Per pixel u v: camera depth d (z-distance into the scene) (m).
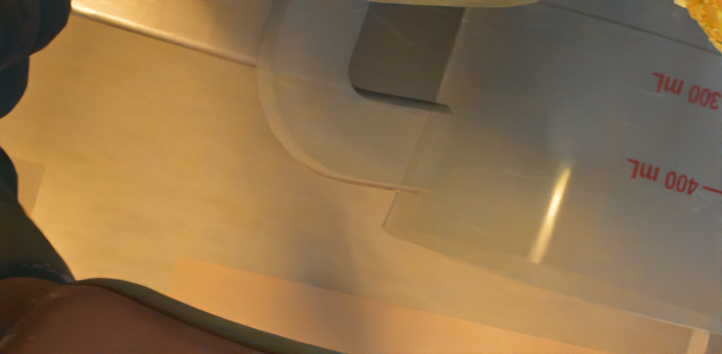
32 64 0.545
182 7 0.531
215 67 0.561
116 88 0.553
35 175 0.549
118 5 0.526
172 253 0.566
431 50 0.555
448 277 0.593
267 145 0.569
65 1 0.197
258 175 0.570
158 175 0.561
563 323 0.607
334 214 0.579
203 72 0.560
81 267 0.559
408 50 0.553
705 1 0.223
